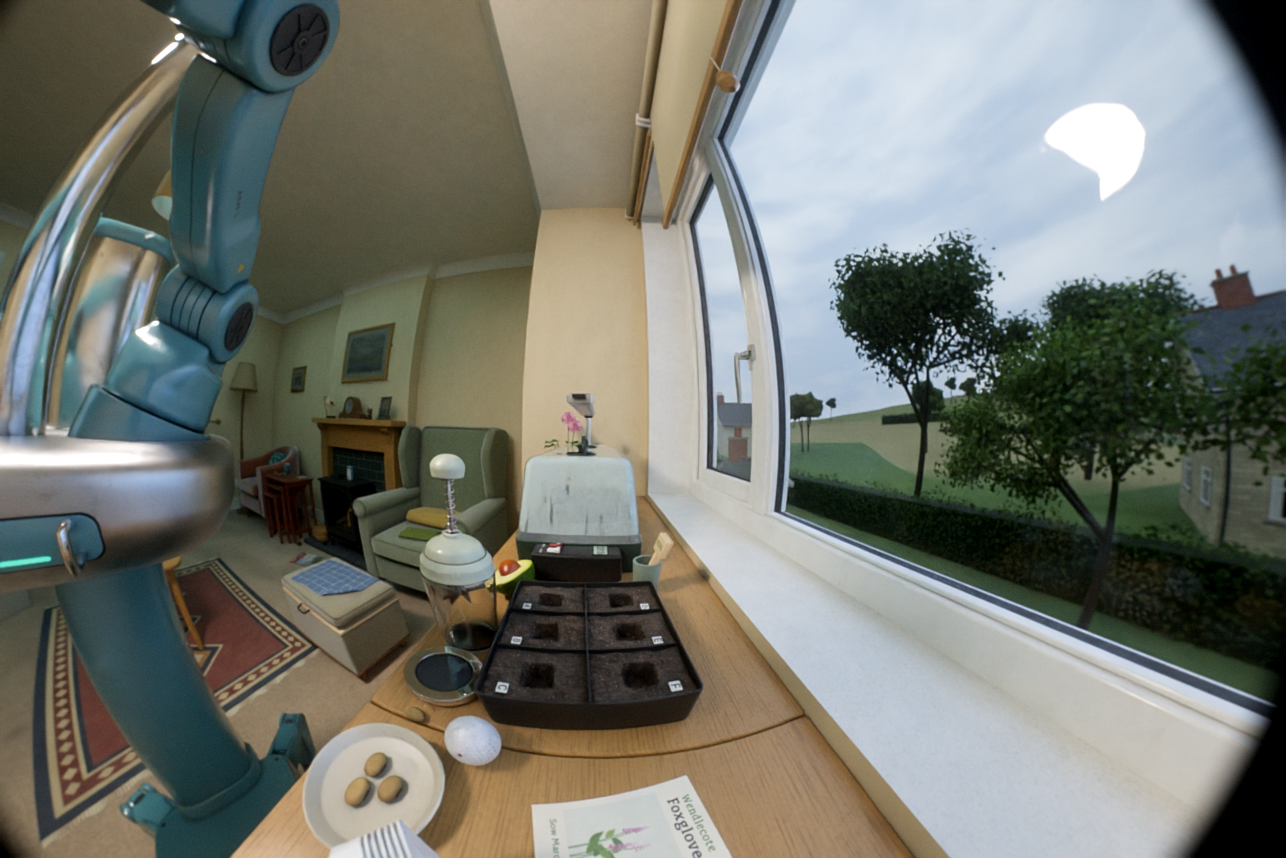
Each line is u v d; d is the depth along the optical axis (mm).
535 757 110
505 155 1015
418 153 844
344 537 1492
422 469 1849
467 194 1266
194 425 102
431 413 2030
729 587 371
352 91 368
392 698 129
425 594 1382
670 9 207
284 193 649
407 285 1956
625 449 1225
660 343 1189
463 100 618
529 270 2093
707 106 238
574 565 448
